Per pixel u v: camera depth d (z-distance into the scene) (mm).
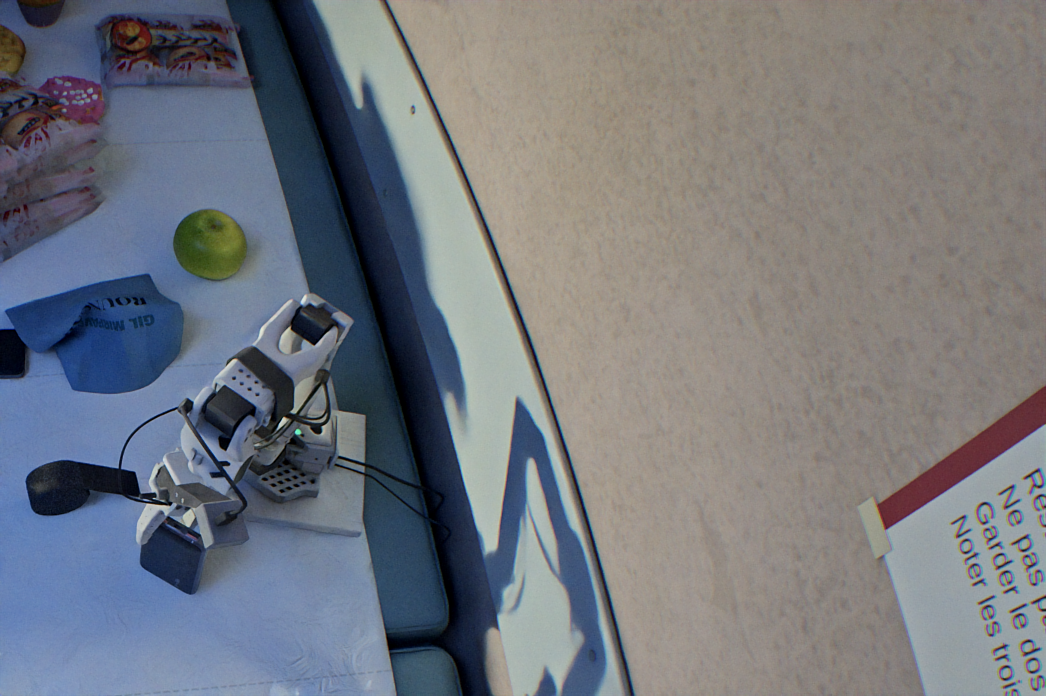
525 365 801
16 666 968
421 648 978
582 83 639
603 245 659
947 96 307
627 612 687
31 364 1103
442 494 1041
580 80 641
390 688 955
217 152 1236
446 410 1000
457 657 1057
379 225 1165
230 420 772
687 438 586
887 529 401
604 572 719
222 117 1264
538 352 795
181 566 932
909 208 351
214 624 983
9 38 1282
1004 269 299
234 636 978
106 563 1009
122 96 1281
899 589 395
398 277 1125
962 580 349
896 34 327
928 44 309
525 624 852
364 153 1146
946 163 320
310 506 1013
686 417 584
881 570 409
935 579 368
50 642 977
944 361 348
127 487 1026
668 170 555
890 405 390
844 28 361
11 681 962
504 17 737
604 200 645
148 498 829
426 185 965
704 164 514
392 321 1168
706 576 578
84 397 1085
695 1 479
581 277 700
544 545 802
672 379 595
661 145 557
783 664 499
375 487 1040
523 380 809
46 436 1066
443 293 966
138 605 991
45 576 1004
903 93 335
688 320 566
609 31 584
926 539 373
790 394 472
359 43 1091
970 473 339
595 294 683
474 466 941
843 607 442
